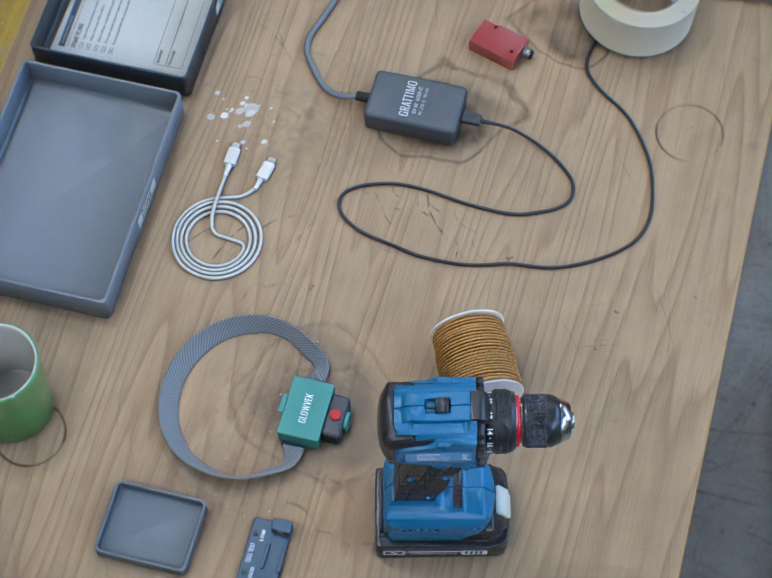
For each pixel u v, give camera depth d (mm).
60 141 1954
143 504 1776
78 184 1930
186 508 1772
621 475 1776
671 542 1746
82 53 1998
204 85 1983
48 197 1925
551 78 1972
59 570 1754
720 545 2686
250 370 1837
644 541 1747
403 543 1724
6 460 1804
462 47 1992
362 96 1950
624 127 1943
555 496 1770
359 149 1942
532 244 1887
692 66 1972
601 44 1988
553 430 1552
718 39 1986
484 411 1543
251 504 1776
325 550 1754
